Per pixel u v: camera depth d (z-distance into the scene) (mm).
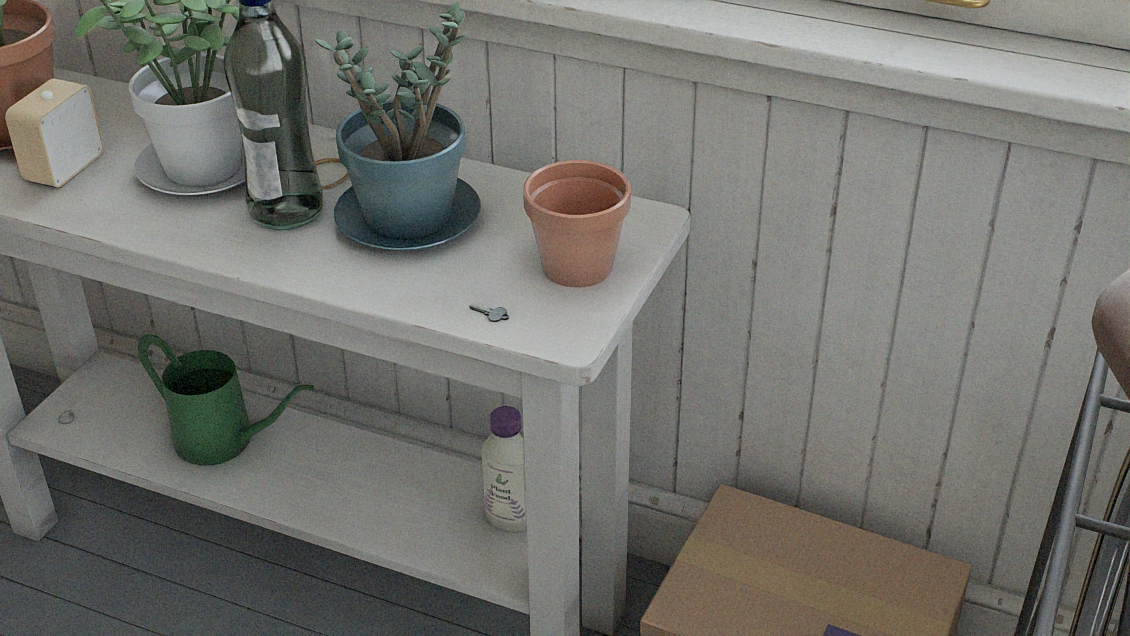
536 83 1636
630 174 1656
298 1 1685
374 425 2067
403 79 1477
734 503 1795
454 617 1912
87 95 1610
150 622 1909
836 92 1474
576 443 1530
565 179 1463
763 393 1763
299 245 1509
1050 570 834
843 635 1627
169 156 1563
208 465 1857
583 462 1717
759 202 1610
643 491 1935
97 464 1861
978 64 1370
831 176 1551
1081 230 1470
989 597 1790
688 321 1746
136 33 1474
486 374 1480
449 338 1390
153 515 2066
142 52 1473
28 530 2019
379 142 1516
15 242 1668
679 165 1622
